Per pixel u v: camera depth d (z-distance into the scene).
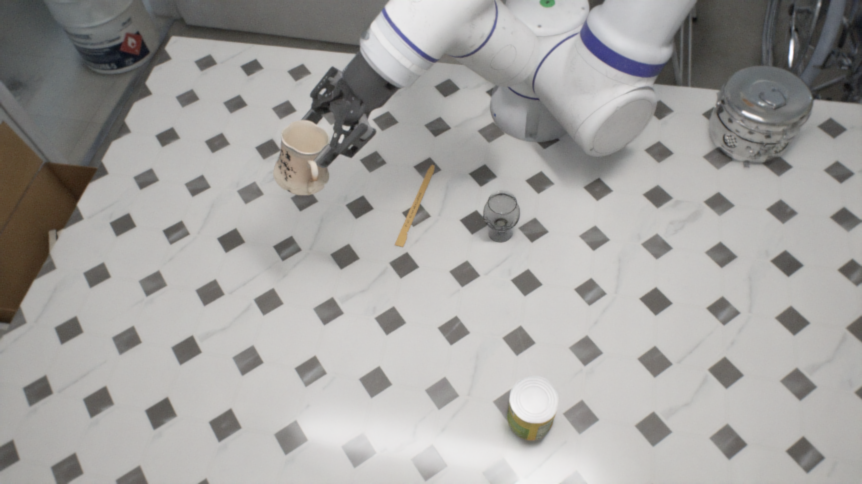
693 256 1.263
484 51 0.918
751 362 1.149
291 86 1.549
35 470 1.110
